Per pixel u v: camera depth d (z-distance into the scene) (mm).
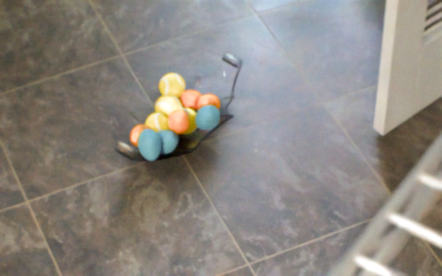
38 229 2801
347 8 3329
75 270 2721
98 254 2751
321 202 2851
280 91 3103
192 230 2796
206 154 2956
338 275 421
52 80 3140
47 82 3135
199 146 2974
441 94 3068
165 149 2889
